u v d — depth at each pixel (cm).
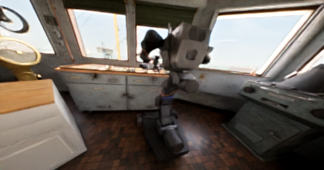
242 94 96.4
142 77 105.9
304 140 75.2
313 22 79.2
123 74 102.2
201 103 167.5
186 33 41.4
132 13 110.7
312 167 82.1
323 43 81.7
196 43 44.8
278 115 76.4
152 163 73.1
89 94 108.6
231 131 115.9
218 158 81.9
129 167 69.0
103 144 84.4
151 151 77.1
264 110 85.5
